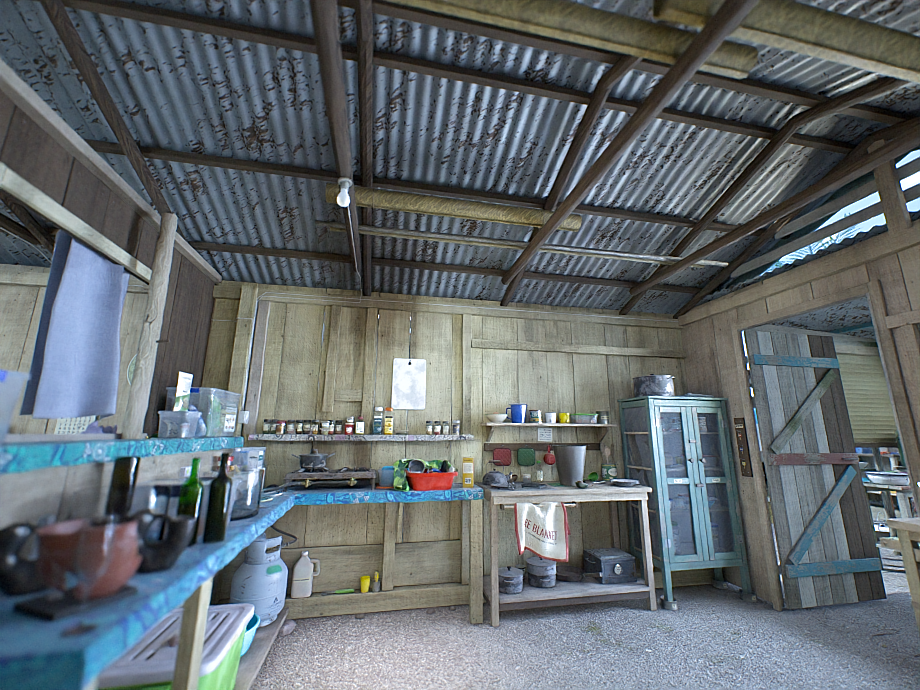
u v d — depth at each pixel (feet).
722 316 11.328
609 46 4.432
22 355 9.021
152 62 6.296
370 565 9.495
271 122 7.142
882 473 12.771
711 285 11.522
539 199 8.876
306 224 9.134
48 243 8.678
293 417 9.921
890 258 7.608
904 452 7.188
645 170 8.545
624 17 4.290
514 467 10.810
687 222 9.633
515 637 8.003
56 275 5.771
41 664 2.348
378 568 9.517
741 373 10.544
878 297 7.695
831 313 12.894
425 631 8.224
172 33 5.985
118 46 6.053
